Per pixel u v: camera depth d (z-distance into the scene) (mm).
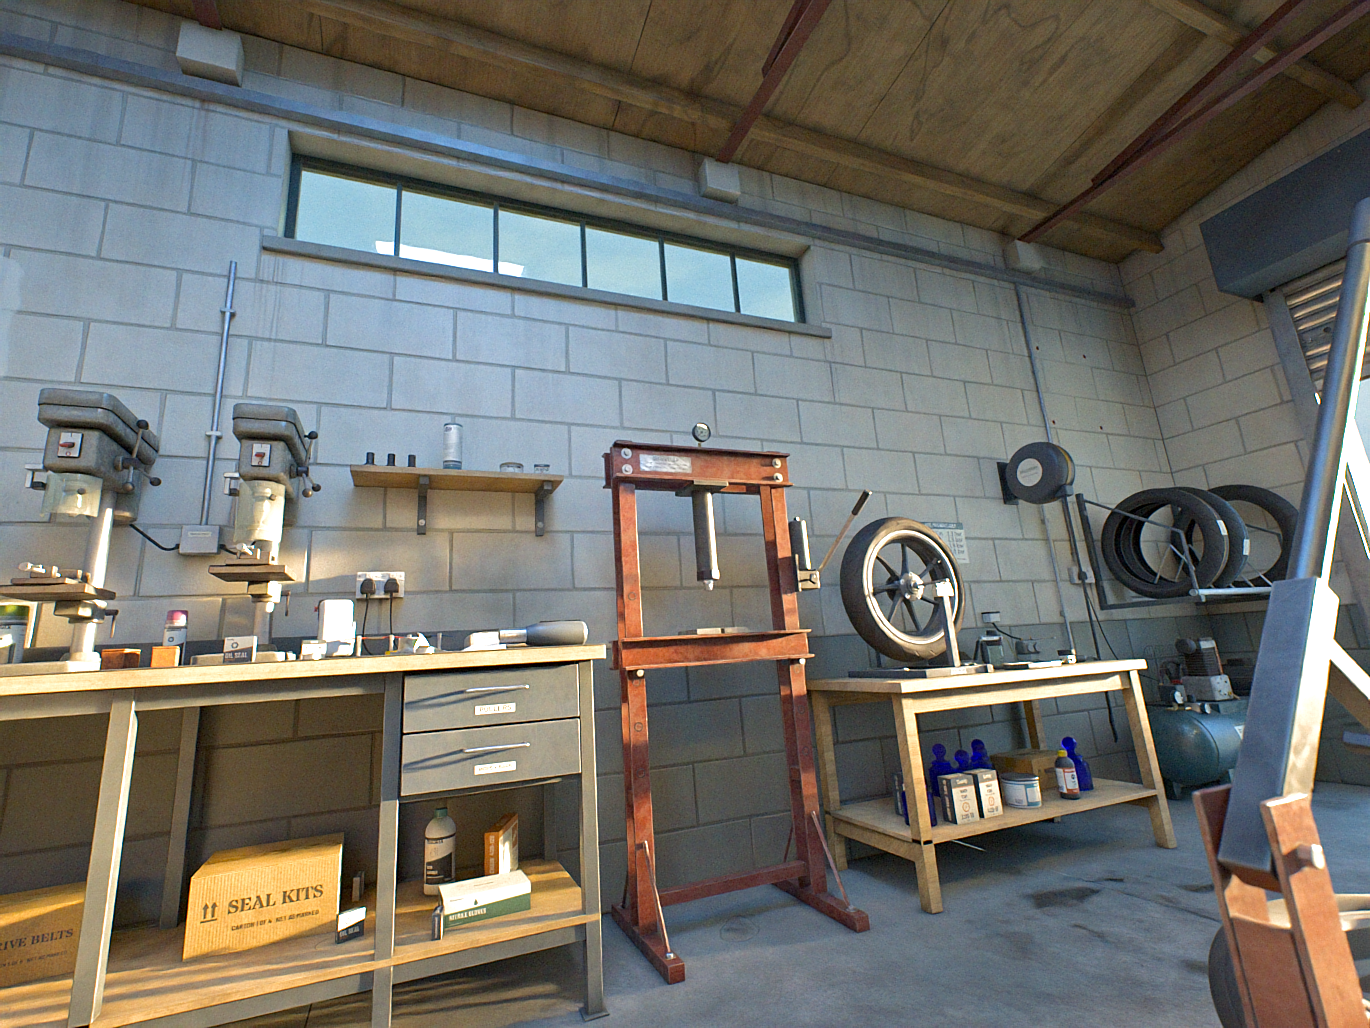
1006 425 3581
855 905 2135
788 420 3010
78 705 1348
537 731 1664
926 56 2904
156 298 2134
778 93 2974
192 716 1826
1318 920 527
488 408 2472
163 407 2067
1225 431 3800
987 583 3233
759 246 3331
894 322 3443
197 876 1529
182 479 2036
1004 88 3099
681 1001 1610
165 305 2139
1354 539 3212
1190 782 3010
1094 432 3871
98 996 1262
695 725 2475
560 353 2646
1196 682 3271
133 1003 1303
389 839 1494
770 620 2712
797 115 3088
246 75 2432
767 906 2174
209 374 2138
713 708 2520
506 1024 1556
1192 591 3088
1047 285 3966
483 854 2096
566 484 2517
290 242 2312
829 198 3488
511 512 2408
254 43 2477
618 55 2727
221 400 2131
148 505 1985
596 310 2762
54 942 1469
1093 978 1595
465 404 2442
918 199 3662
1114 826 2811
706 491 2358
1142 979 1577
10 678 1287
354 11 2344
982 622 3156
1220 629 3791
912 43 2842
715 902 2238
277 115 2432
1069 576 3463
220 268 2231
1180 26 2930
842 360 3231
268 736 1957
